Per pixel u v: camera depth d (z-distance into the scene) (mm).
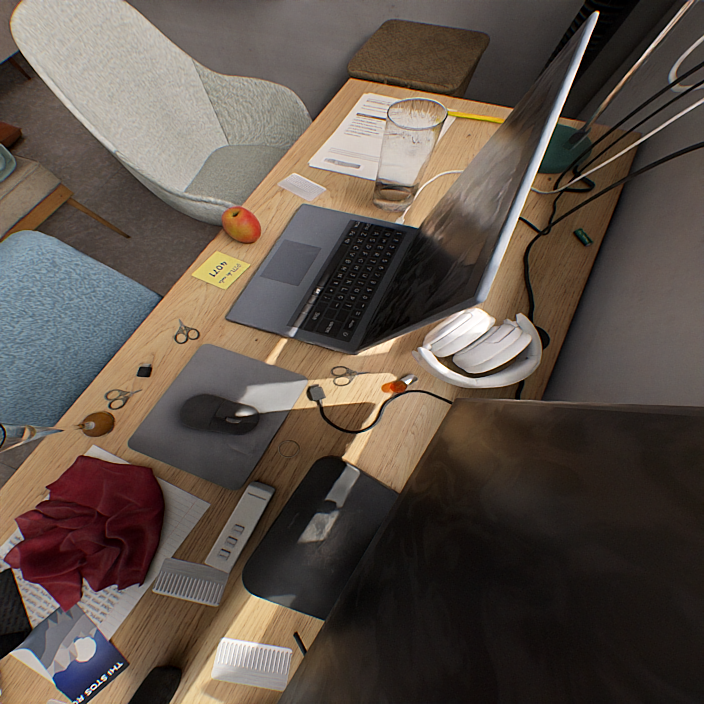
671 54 525
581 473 90
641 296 284
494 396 324
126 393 338
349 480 290
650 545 64
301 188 428
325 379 337
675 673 51
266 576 267
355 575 187
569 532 82
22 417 347
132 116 616
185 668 259
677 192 317
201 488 305
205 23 1029
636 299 288
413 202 413
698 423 71
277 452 313
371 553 185
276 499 299
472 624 91
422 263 227
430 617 108
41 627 271
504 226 117
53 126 1578
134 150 639
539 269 372
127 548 274
